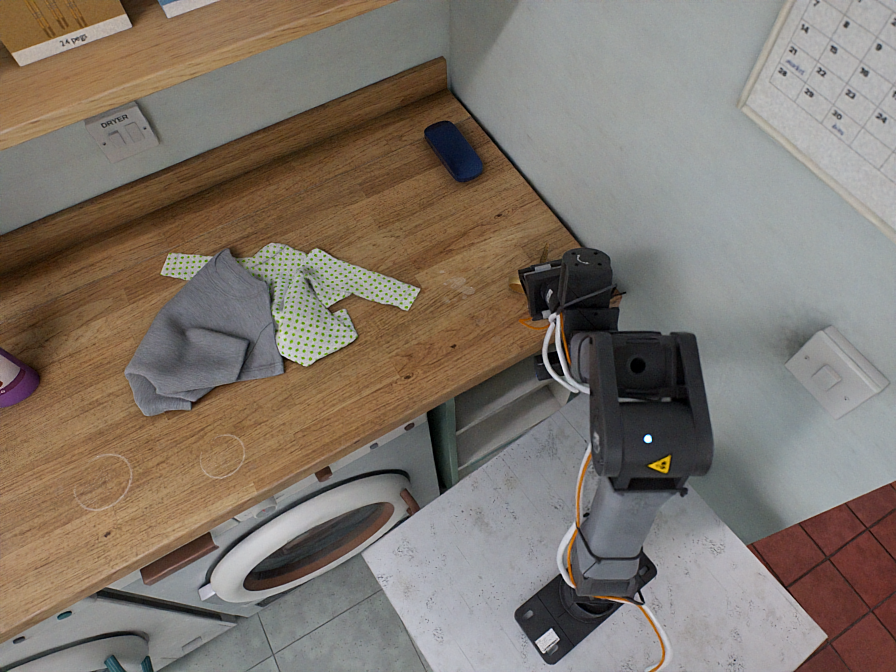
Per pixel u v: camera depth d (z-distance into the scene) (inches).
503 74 43.46
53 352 40.48
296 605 65.68
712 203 30.62
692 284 35.13
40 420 38.19
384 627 64.41
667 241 35.37
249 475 36.12
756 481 38.57
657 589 31.54
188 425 37.73
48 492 35.99
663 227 35.10
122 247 44.46
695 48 27.07
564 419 36.09
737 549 32.35
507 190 45.92
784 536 67.51
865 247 24.08
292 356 38.95
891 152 20.47
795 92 22.63
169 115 41.55
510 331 40.19
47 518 35.26
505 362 39.56
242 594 49.75
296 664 63.00
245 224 45.13
